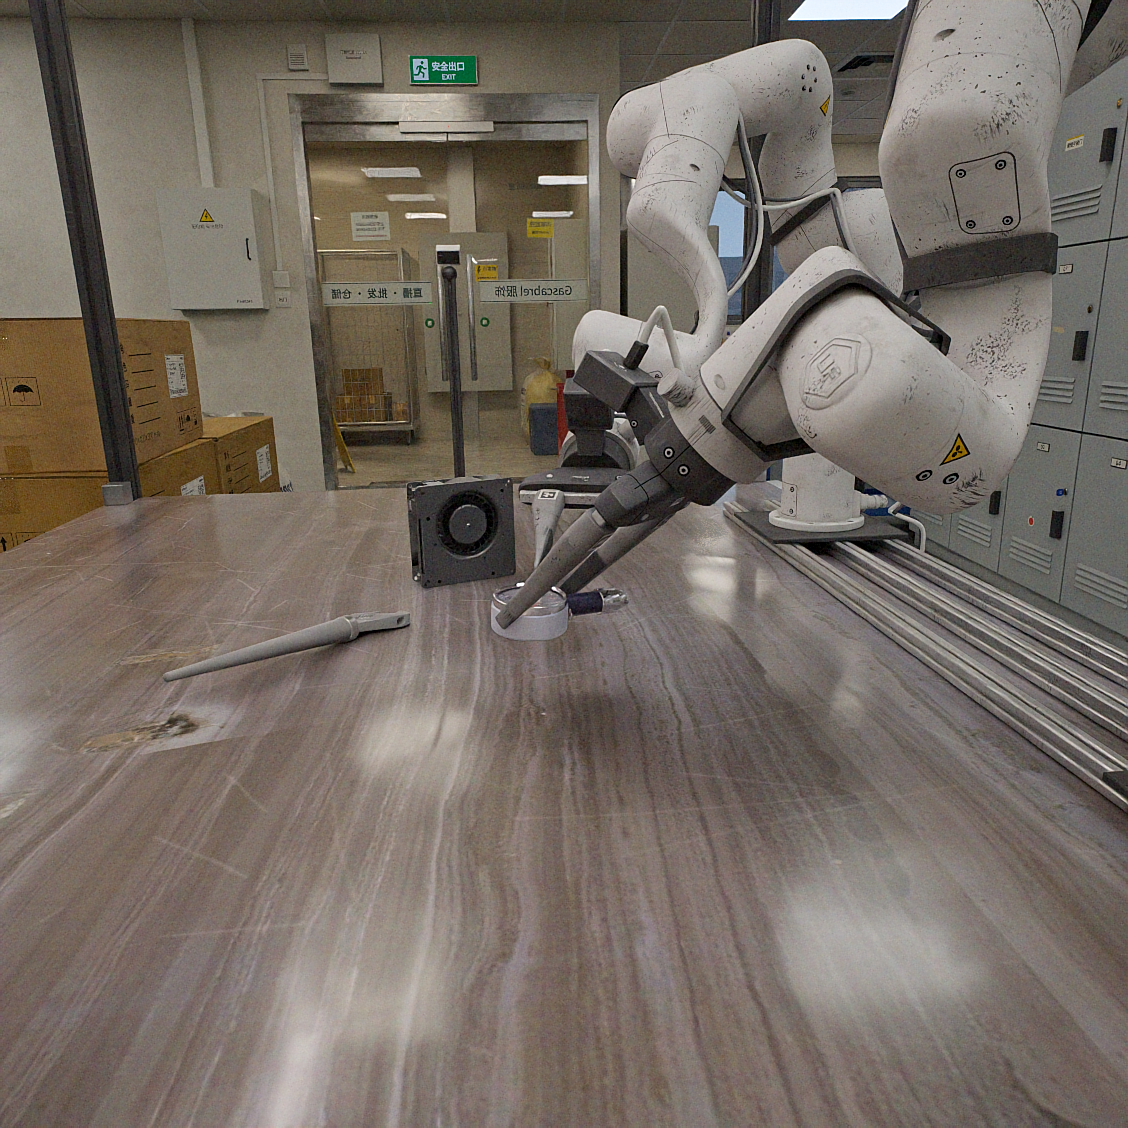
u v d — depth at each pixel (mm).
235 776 611
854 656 806
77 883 497
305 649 817
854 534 1153
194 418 2305
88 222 1513
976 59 448
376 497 1625
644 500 546
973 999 399
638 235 915
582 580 678
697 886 481
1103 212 2735
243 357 5127
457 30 4765
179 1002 407
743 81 945
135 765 630
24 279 4956
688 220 869
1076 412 2886
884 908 461
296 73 4763
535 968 422
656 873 493
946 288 521
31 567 1177
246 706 725
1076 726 661
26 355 1742
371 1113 347
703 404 529
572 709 705
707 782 589
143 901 480
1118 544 2708
